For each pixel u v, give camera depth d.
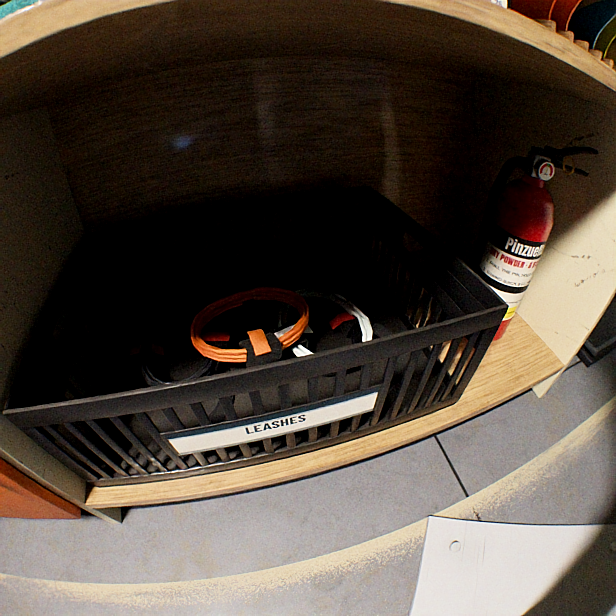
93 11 0.076
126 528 0.414
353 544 0.408
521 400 0.578
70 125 0.409
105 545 0.384
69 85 0.242
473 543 0.372
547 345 0.539
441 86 0.533
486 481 0.460
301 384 0.501
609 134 0.296
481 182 0.637
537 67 0.190
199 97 0.458
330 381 0.503
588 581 0.261
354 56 0.436
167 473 0.366
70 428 0.262
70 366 0.383
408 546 0.396
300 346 0.502
